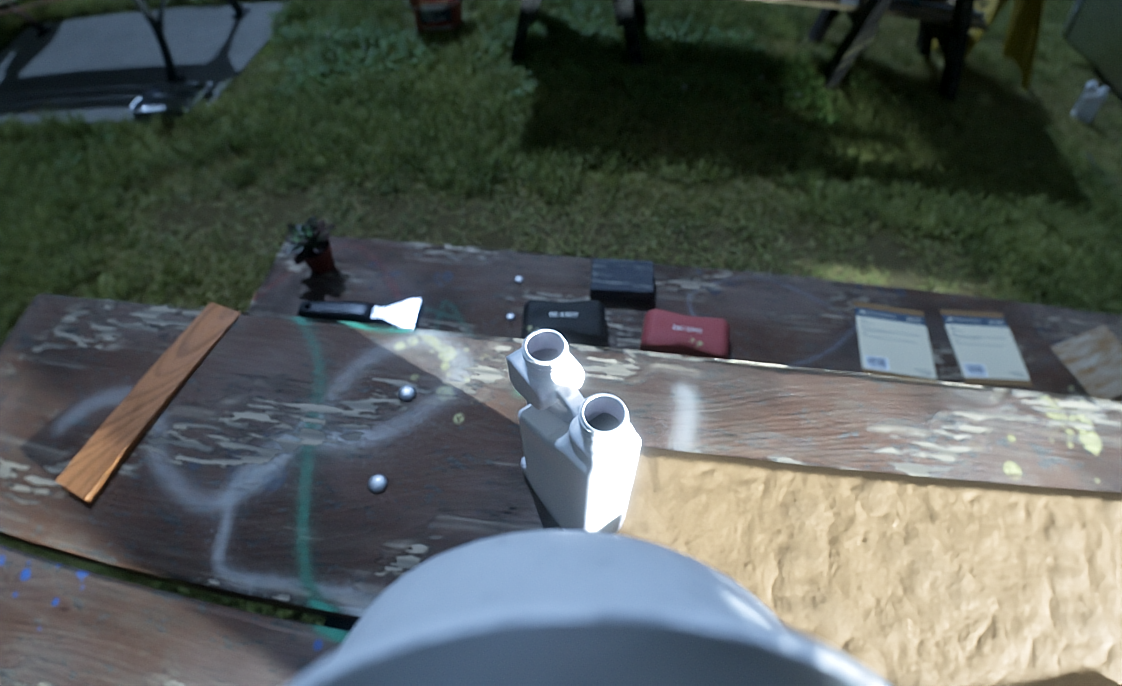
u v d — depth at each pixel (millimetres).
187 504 420
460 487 424
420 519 412
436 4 2226
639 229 1638
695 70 2049
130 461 441
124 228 1730
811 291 923
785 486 418
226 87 2164
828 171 1760
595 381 473
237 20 2506
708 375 473
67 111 1997
